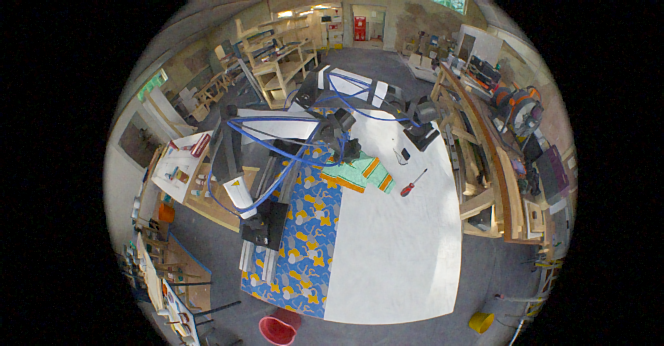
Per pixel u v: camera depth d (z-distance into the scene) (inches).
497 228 35.94
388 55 141.26
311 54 94.70
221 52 150.78
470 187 28.85
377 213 22.04
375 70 109.78
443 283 15.72
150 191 51.55
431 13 68.13
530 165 13.42
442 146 27.52
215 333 22.91
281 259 19.37
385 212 22.02
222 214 54.24
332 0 83.55
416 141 16.67
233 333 26.65
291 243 20.51
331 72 11.09
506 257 33.66
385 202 22.74
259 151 69.27
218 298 35.15
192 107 105.53
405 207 22.15
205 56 114.93
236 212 54.64
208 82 94.27
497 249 37.68
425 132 15.61
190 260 41.74
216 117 95.85
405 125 14.07
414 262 18.14
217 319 28.70
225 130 6.33
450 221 20.31
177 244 44.64
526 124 11.72
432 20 79.32
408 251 19.02
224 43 112.28
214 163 7.20
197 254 44.07
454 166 48.65
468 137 37.23
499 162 18.22
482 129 24.55
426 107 11.52
